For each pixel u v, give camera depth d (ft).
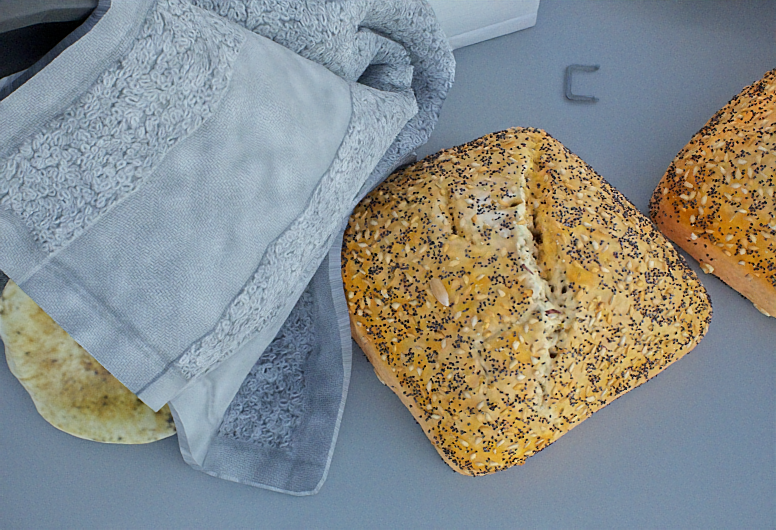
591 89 1.449
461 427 1.216
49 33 0.984
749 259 1.303
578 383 1.218
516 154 1.267
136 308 1.056
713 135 1.328
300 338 1.310
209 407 1.201
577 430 1.295
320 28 1.171
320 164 1.112
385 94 1.213
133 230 1.035
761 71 1.459
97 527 1.256
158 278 1.054
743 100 1.350
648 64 1.462
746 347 1.330
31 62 0.976
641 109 1.439
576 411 1.237
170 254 1.052
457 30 1.434
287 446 1.271
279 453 1.269
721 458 1.284
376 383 1.314
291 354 1.307
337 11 1.177
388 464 1.281
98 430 1.274
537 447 1.232
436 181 1.262
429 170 1.284
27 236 1.019
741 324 1.340
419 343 1.228
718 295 1.352
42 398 1.270
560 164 1.268
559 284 1.211
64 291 1.041
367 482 1.274
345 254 1.274
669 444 1.290
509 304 1.194
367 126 1.163
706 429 1.296
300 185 1.101
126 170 1.013
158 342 1.068
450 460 1.259
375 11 1.259
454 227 1.234
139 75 0.974
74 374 1.266
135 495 1.268
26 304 1.211
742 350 1.329
